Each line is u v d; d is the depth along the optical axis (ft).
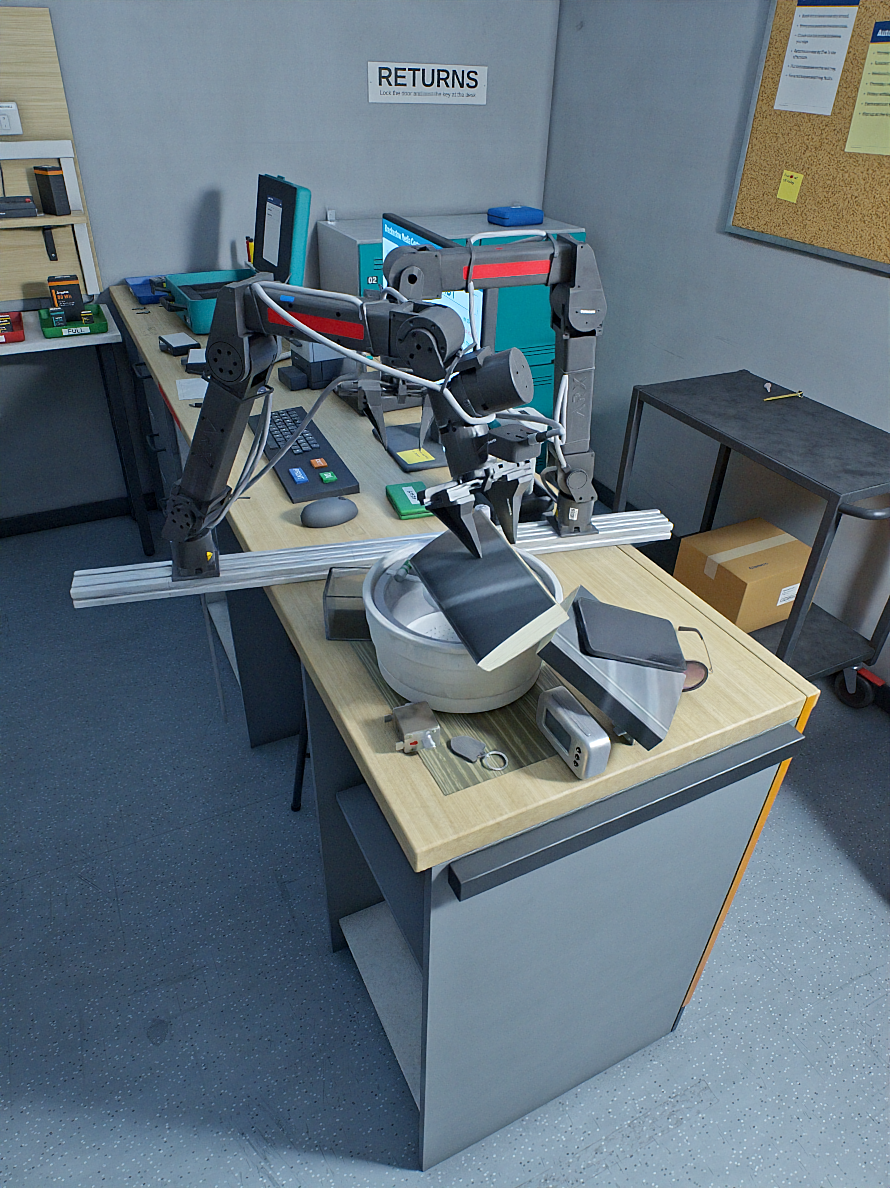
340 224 9.536
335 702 3.244
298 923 5.662
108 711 7.426
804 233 7.325
